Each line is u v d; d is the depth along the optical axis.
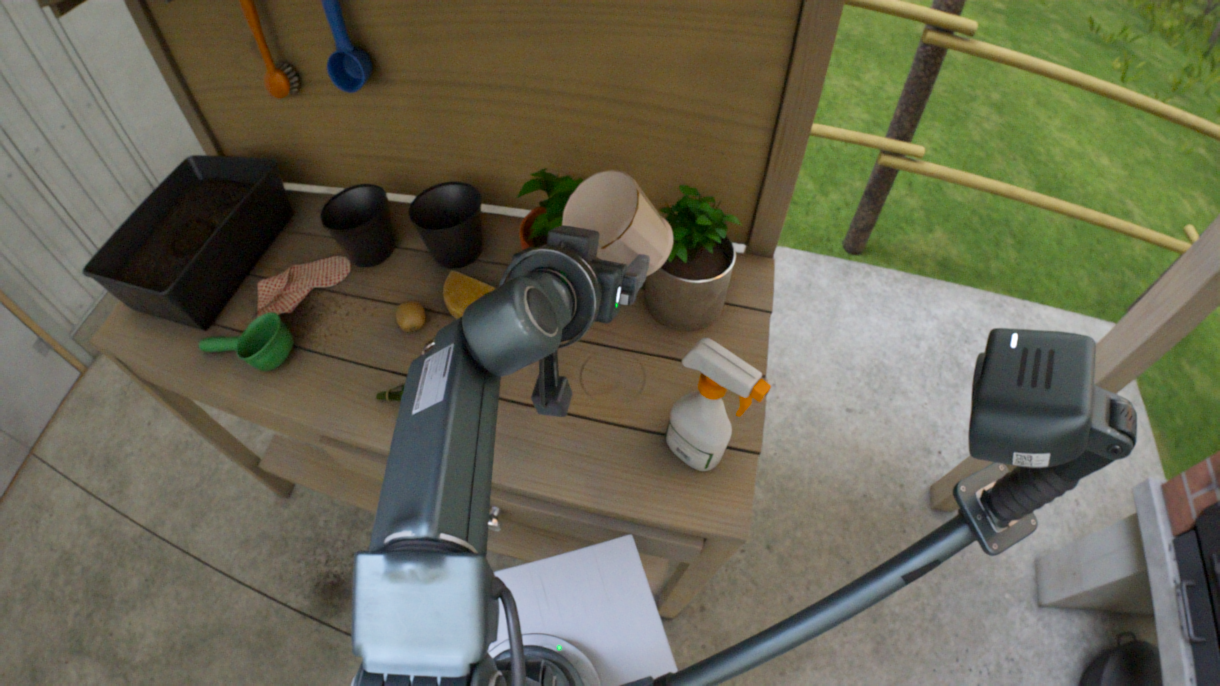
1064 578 1.145
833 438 1.615
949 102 2.880
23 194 1.473
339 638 1.305
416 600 0.202
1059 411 0.226
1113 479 1.415
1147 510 0.870
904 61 3.209
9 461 1.540
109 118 1.762
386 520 0.234
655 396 0.765
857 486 1.513
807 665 1.222
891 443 1.588
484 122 0.870
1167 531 0.807
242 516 1.517
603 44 0.707
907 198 2.303
